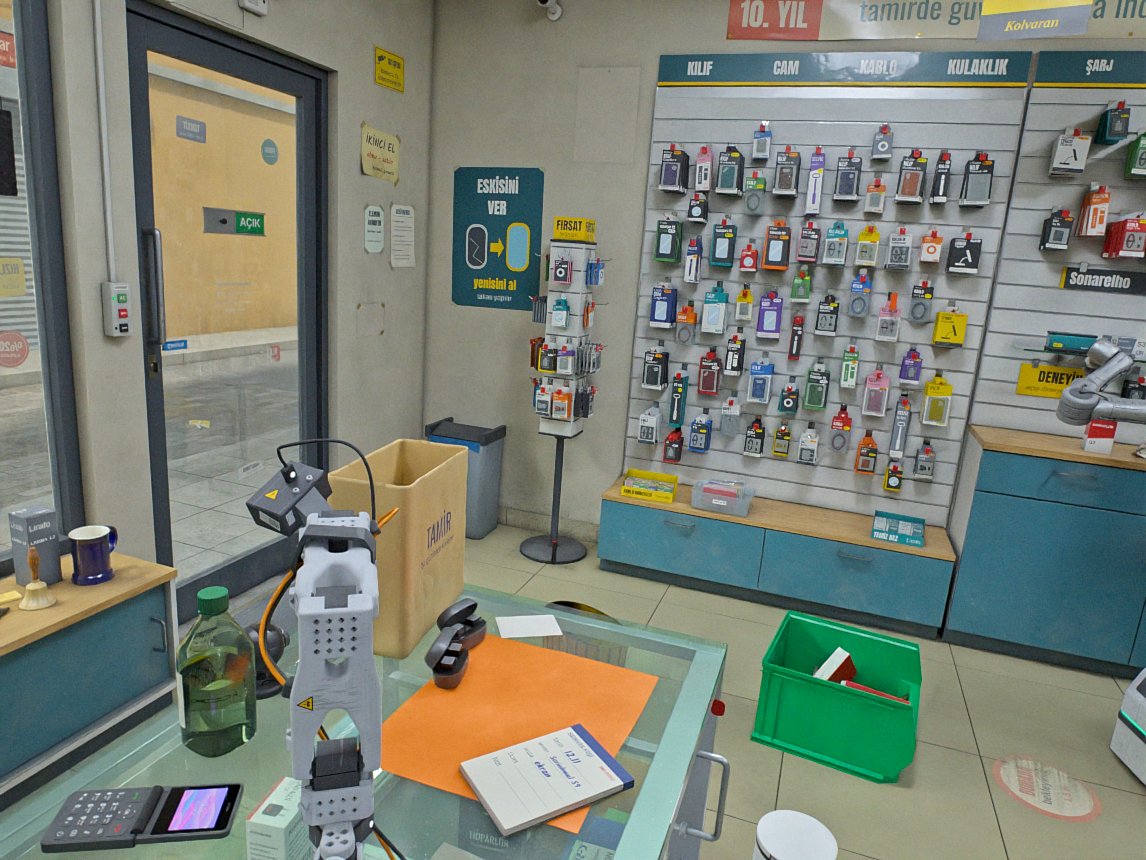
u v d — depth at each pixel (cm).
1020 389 307.6
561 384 347.7
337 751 54.4
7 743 181.0
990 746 239.7
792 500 349.0
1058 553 282.4
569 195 359.8
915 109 301.8
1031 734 247.6
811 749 226.9
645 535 338.9
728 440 354.0
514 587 331.2
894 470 324.6
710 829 196.3
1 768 180.3
